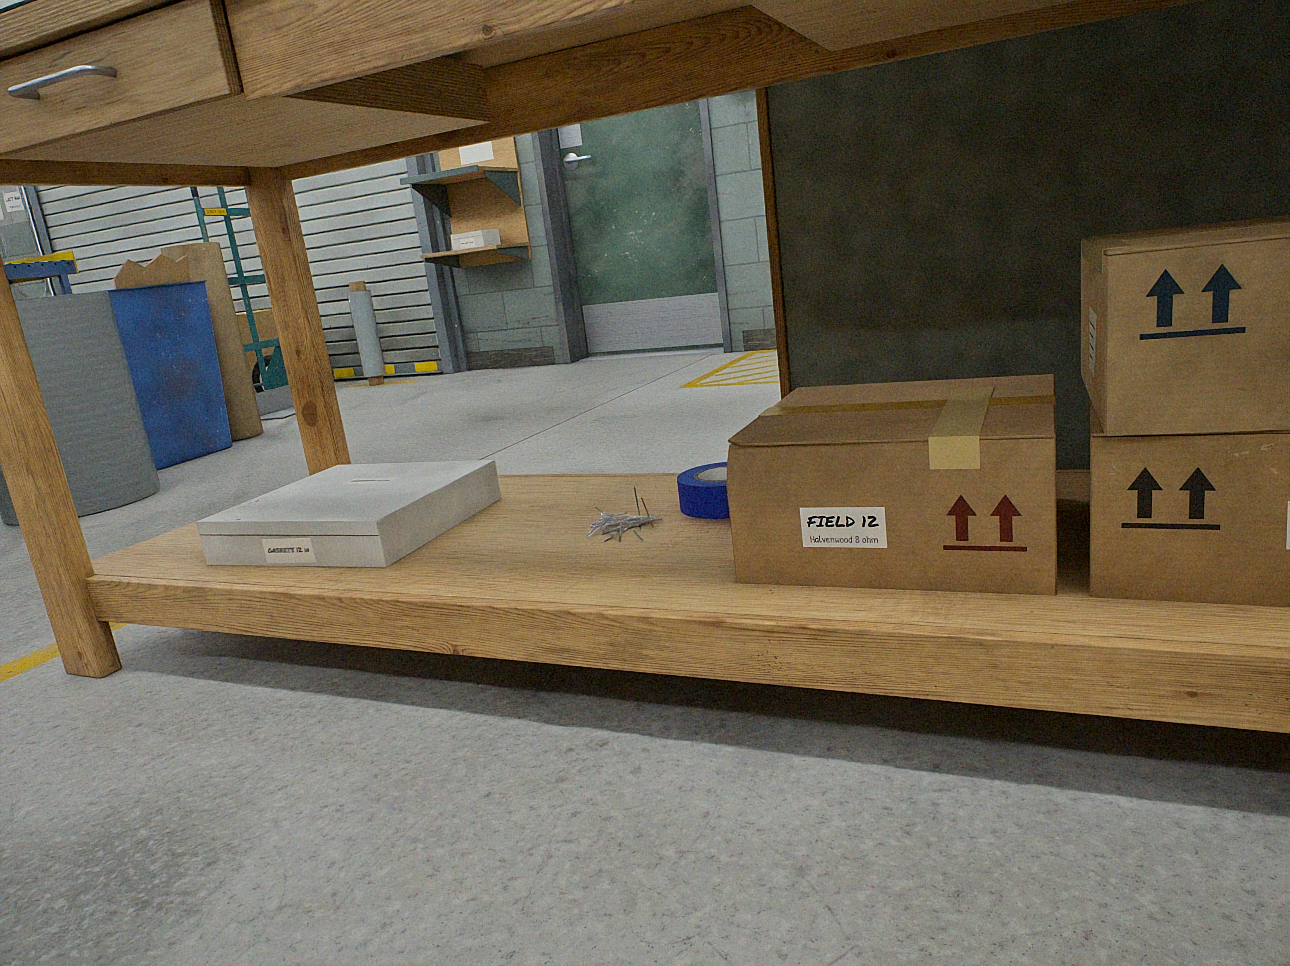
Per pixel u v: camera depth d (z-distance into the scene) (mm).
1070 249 1470
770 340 4289
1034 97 1431
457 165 4693
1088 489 1212
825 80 1549
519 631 1063
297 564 1314
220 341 3518
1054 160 1444
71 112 1078
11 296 1295
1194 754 890
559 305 4688
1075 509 1142
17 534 2468
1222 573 835
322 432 1863
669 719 1081
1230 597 838
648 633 989
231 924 823
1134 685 794
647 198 4507
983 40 1202
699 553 1156
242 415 3603
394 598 1134
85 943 822
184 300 3240
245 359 3630
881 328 1627
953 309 1568
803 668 923
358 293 4759
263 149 1407
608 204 4601
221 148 1348
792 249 1652
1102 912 711
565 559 1198
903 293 1595
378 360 4868
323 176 4996
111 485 2623
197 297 3290
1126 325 803
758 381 3436
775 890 779
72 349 2522
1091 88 1397
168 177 1593
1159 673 782
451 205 4775
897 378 1640
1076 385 1523
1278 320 761
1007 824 825
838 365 1678
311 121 1223
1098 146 1414
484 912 797
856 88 1533
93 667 1413
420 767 1045
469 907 806
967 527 919
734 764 972
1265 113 1318
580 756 1025
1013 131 1456
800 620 922
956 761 928
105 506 2615
